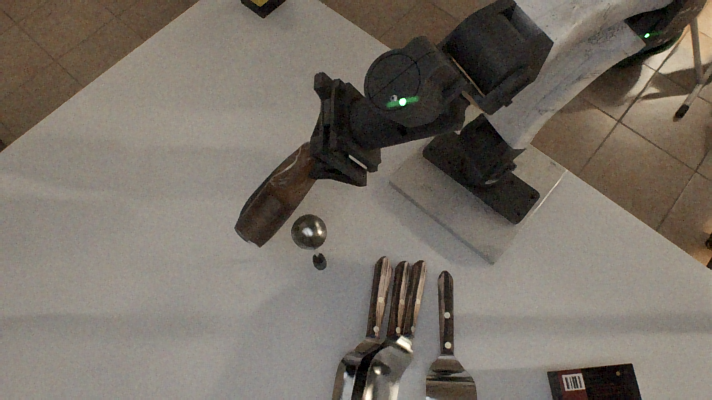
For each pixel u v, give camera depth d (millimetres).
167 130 839
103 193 791
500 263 732
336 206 775
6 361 683
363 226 761
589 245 742
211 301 716
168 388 666
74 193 792
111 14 1936
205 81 881
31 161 818
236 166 808
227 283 726
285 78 881
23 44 1880
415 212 769
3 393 666
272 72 887
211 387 666
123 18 1925
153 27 1902
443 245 746
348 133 467
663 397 651
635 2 444
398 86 377
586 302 706
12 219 775
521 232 752
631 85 1753
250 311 709
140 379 672
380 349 639
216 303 714
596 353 676
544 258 735
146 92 873
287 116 847
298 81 877
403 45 1843
